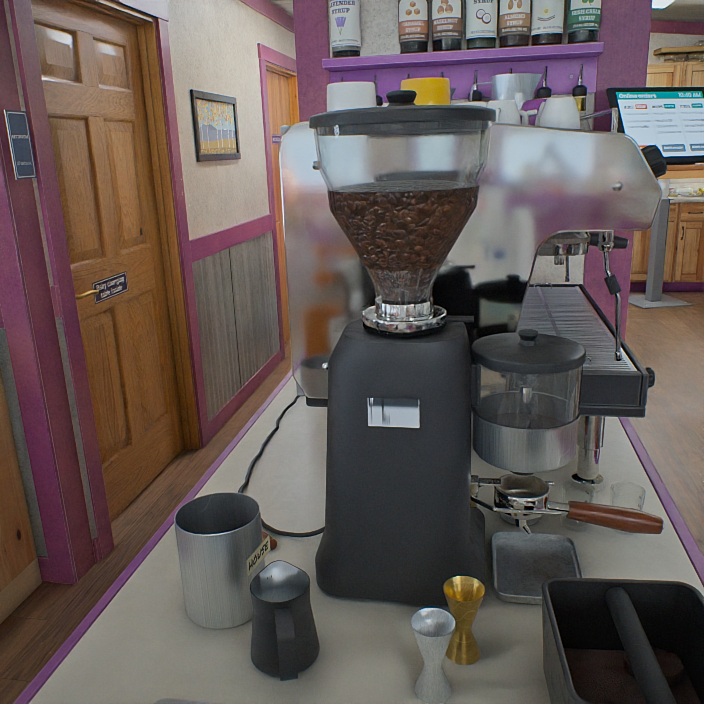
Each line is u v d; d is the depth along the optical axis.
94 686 0.737
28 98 2.102
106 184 2.728
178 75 3.187
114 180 2.802
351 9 1.651
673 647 0.721
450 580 0.760
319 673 0.744
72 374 2.361
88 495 2.487
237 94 3.969
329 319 1.055
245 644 0.792
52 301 2.269
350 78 1.766
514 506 0.846
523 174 0.944
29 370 2.200
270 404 1.545
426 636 0.672
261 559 0.835
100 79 2.686
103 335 2.733
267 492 1.146
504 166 0.945
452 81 1.724
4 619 2.251
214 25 3.606
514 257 0.978
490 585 0.883
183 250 3.236
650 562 0.918
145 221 3.068
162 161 3.102
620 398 1.022
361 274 1.025
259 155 4.388
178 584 0.908
